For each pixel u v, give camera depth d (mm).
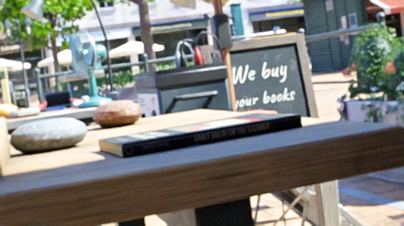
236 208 612
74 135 826
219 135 691
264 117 746
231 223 611
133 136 738
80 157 720
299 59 3918
